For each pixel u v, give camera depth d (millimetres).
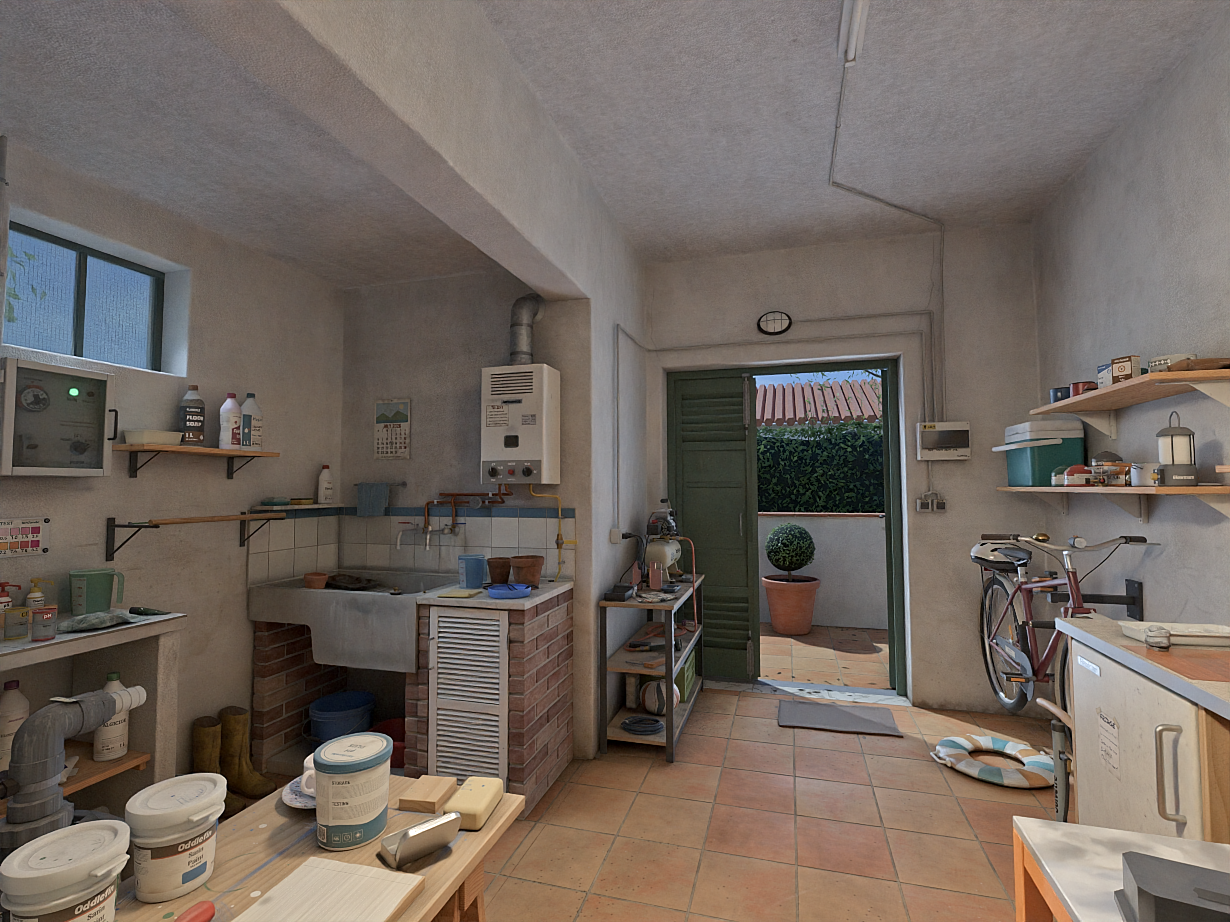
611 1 1857
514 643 2337
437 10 1644
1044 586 2510
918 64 2140
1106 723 1554
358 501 3141
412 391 3186
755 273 3839
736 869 1992
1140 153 2369
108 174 2116
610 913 1788
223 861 868
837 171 2870
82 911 676
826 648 4712
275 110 1766
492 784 1023
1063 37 2006
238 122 1822
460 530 3042
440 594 2442
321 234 2631
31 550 1933
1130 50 2063
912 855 2061
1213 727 1186
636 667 2873
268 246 2763
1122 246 2508
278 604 2649
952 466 3463
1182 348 2134
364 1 1352
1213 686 1169
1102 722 1574
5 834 854
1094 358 2757
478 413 3065
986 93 2291
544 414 2738
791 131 2539
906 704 3492
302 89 1380
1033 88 2262
